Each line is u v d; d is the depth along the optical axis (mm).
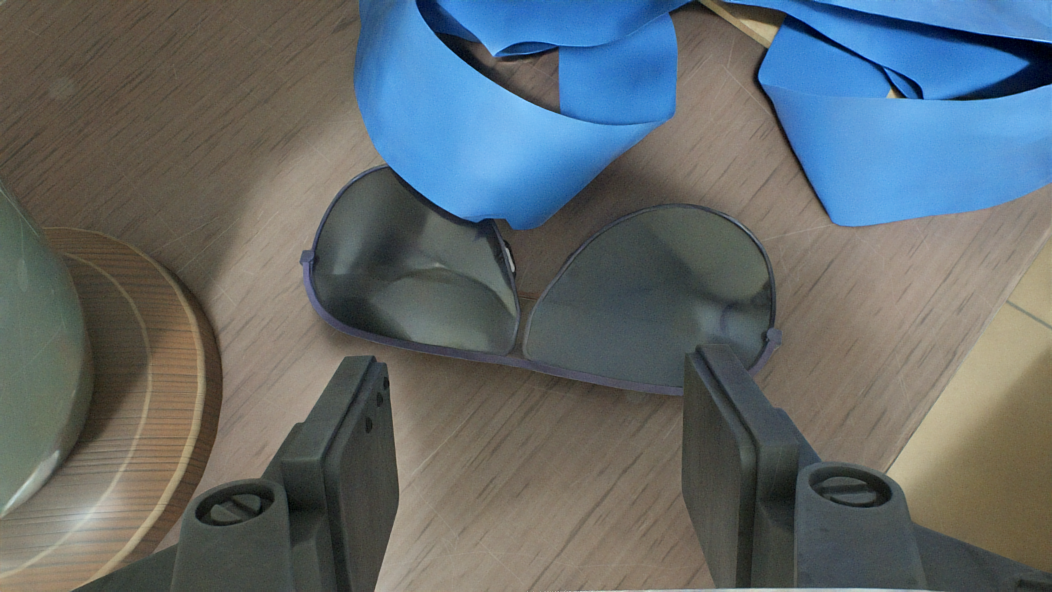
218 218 260
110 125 278
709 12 270
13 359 155
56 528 206
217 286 250
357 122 268
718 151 250
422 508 219
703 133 253
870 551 81
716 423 113
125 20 295
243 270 252
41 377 168
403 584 212
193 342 230
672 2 230
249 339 243
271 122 272
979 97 239
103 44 292
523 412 226
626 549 210
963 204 230
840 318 226
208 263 254
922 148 215
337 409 113
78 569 207
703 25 268
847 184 227
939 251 231
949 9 219
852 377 220
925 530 93
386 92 225
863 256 233
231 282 250
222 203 262
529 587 209
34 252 168
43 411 173
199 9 293
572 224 246
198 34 289
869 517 86
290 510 101
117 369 219
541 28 238
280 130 270
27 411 165
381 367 132
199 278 252
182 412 221
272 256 252
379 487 126
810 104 224
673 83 240
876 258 232
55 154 276
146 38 291
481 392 229
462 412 228
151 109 279
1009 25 221
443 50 201
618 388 226
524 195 217
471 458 222
